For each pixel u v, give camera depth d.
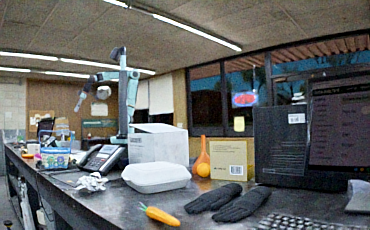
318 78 0.667
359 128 0.534
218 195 0.692
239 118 4.759
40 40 3.237
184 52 4.500
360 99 0.548
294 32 3.437
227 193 0.707
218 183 0.925
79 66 5.023
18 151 2.125
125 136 1.312
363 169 0.497
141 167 0.901
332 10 2.556
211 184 0.916
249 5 2.625
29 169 1.329
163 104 6.258
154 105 6.515
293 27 3.246
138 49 4.178
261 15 2.892
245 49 4.376
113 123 7.560
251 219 0.541
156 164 0.965
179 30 3.390
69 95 6.531
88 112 6.958
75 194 0.781
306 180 0.721
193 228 0.514
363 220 0.400
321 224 0.408
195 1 2.534
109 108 7.517
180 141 1.292
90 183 0.816
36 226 1.518
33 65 4.533
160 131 1.198
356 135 0.537
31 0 2.063
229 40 3.847
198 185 0.910
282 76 4.089
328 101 0.628
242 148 0.934
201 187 0.878
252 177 0.976
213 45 4.129
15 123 5.296
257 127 0.873
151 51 4.339
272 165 0.820
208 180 0.985
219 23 3.177
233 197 0.731
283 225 0.443
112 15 2.751
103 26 3.053
